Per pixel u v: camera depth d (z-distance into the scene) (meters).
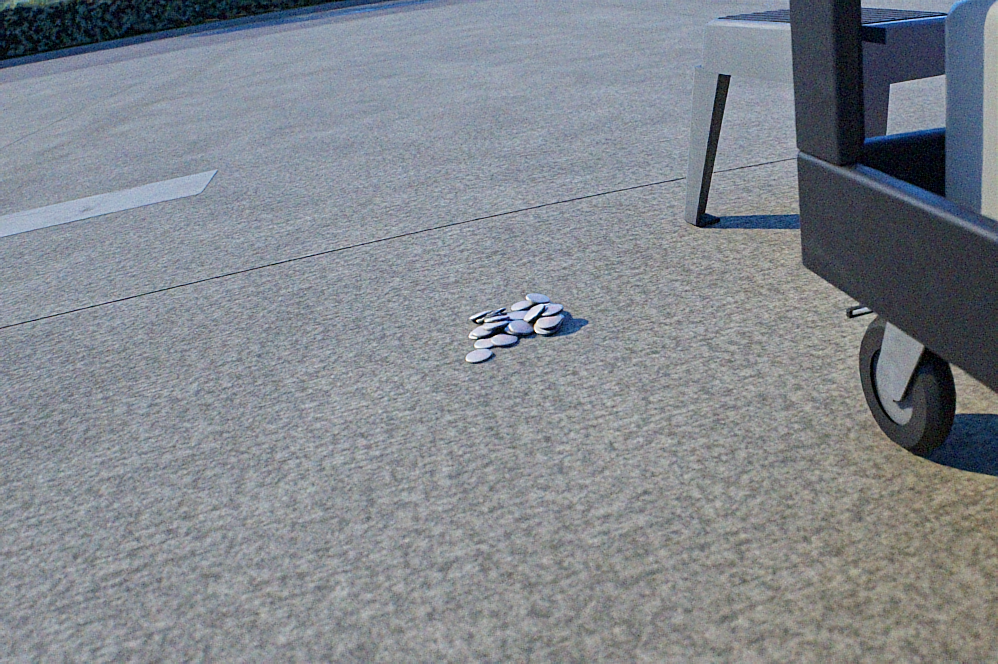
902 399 0.736
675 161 1.758
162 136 2.823
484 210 1.527
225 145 2.472
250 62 5.659
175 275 1.328
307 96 3.363
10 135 3.517
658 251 1.266
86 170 2.363
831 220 0.668
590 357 0.961
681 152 1.827
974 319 0.528
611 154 1.855
